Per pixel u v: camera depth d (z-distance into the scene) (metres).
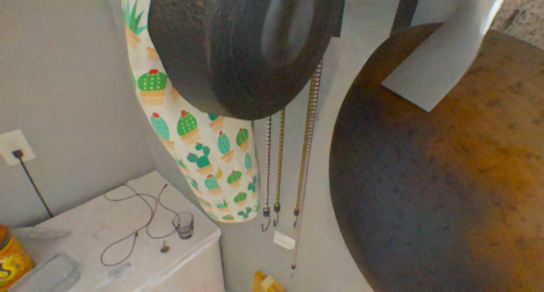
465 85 0.173
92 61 1.094
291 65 0.310
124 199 1.245
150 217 1.154
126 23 0.251
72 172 1.209
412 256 0.200
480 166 0.159
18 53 0.924
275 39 0.264
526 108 0.146
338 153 0.293
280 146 0.484
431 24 0.219
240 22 0.219
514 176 0.147
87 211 1.181
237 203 0.479
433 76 0.192
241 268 1.181
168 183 1.346
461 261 0.170
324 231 0.674
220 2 0.195
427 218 0.185
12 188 1.067
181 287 1.087
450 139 0.173
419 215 0.189
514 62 0.156
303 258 0.792
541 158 0.139
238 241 1.086
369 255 0.251
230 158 0.394
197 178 0.393
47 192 1.166
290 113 0.596
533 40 0.244
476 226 0.161
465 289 0.172
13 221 1.115
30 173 1.092
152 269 0.946
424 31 0.221
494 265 0.156
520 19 0.243
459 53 0.181
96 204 1.218
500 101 0.156
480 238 0.160
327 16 0.314
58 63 1.016
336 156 0.299
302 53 0.315
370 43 0.415
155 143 1.346
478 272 0.164
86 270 0.941
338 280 0.712
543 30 0.237
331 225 0.646
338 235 0.642
